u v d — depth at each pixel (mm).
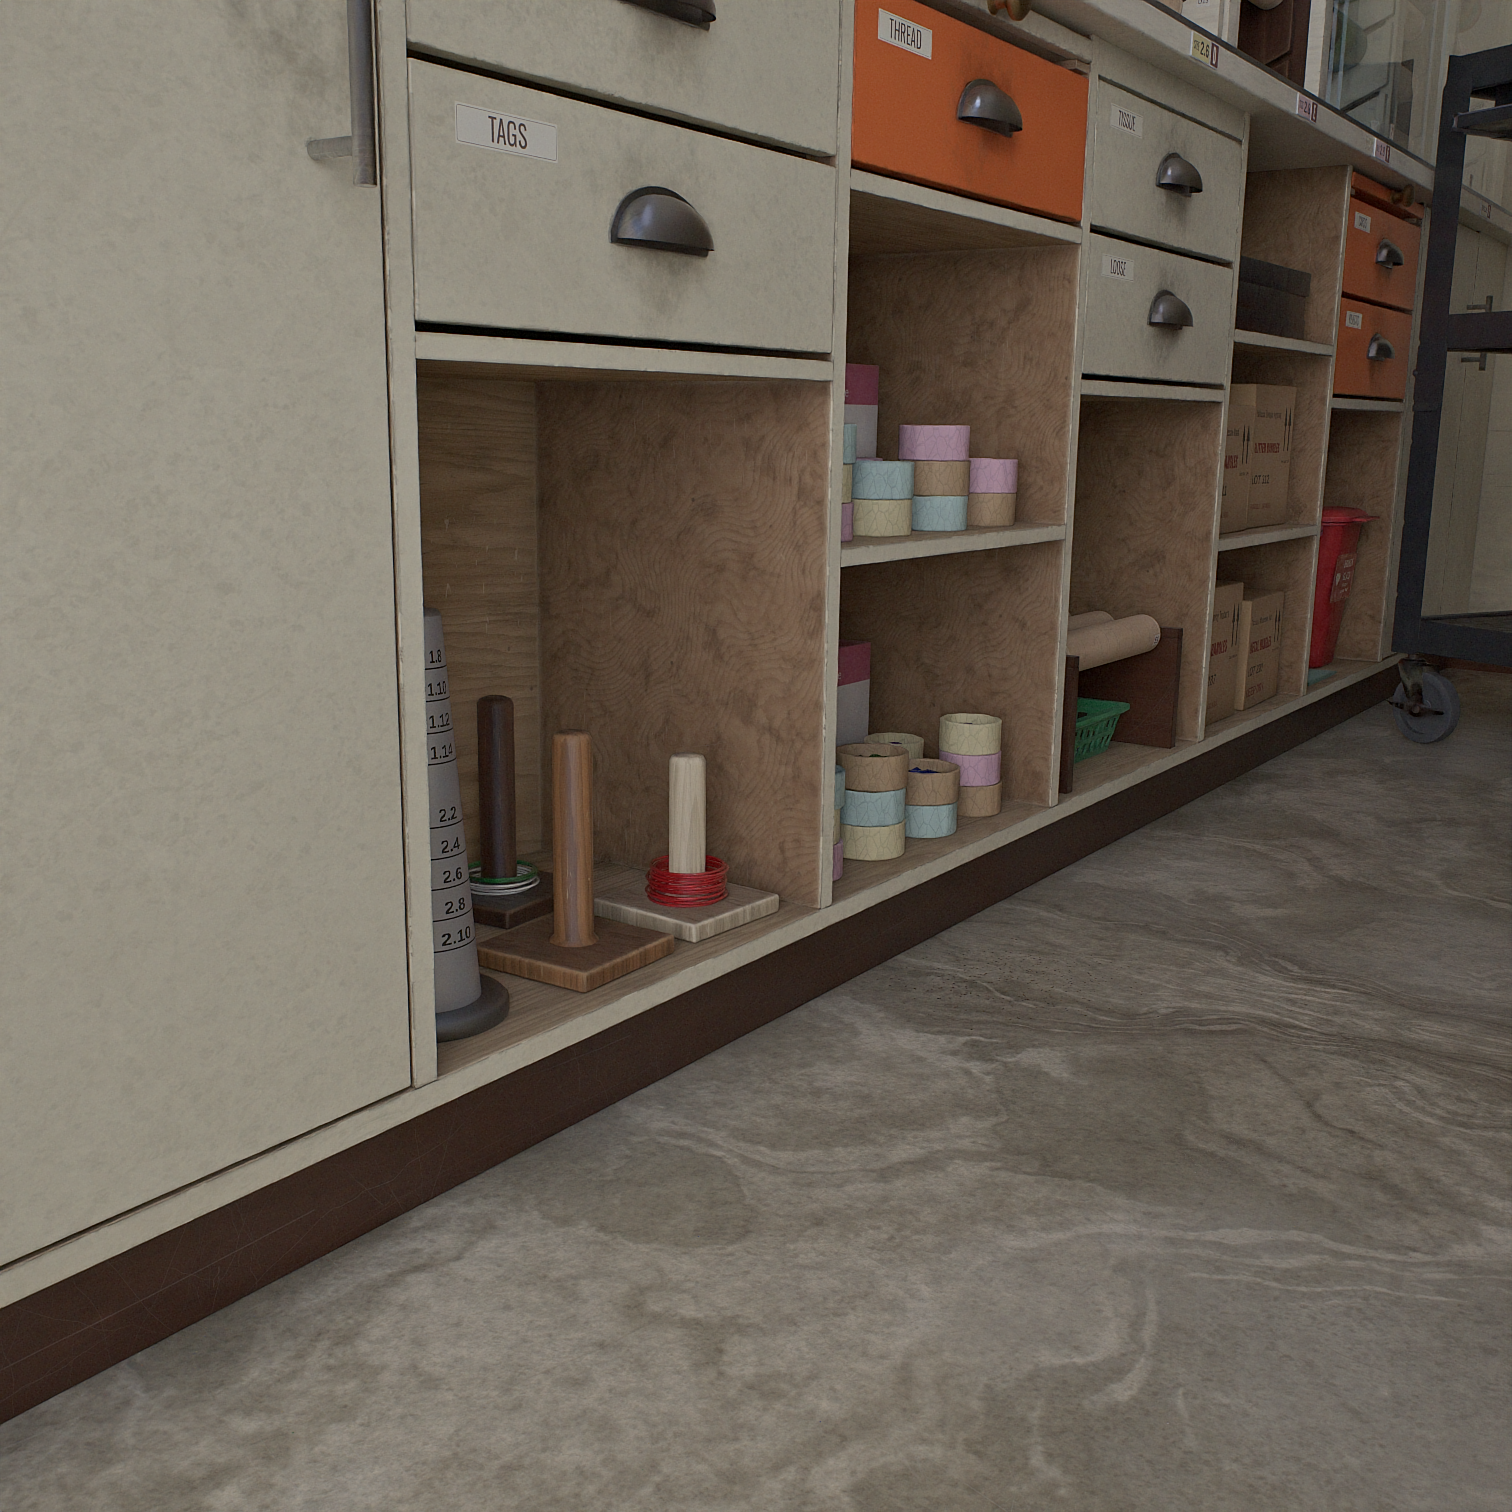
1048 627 1661
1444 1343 888
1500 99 2416
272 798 845
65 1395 823
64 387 718
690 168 1061
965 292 1652
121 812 771
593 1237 989
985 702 1718
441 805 1034
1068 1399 832
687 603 1356
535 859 1467
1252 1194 1057
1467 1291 942
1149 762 1930
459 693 1388
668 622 1371
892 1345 878
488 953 1169
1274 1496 759
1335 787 2263
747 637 1325
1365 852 1917
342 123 825
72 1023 765
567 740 1148
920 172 1304
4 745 718
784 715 1317
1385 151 2252
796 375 1195
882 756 1528
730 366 1126
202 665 798
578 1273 947
